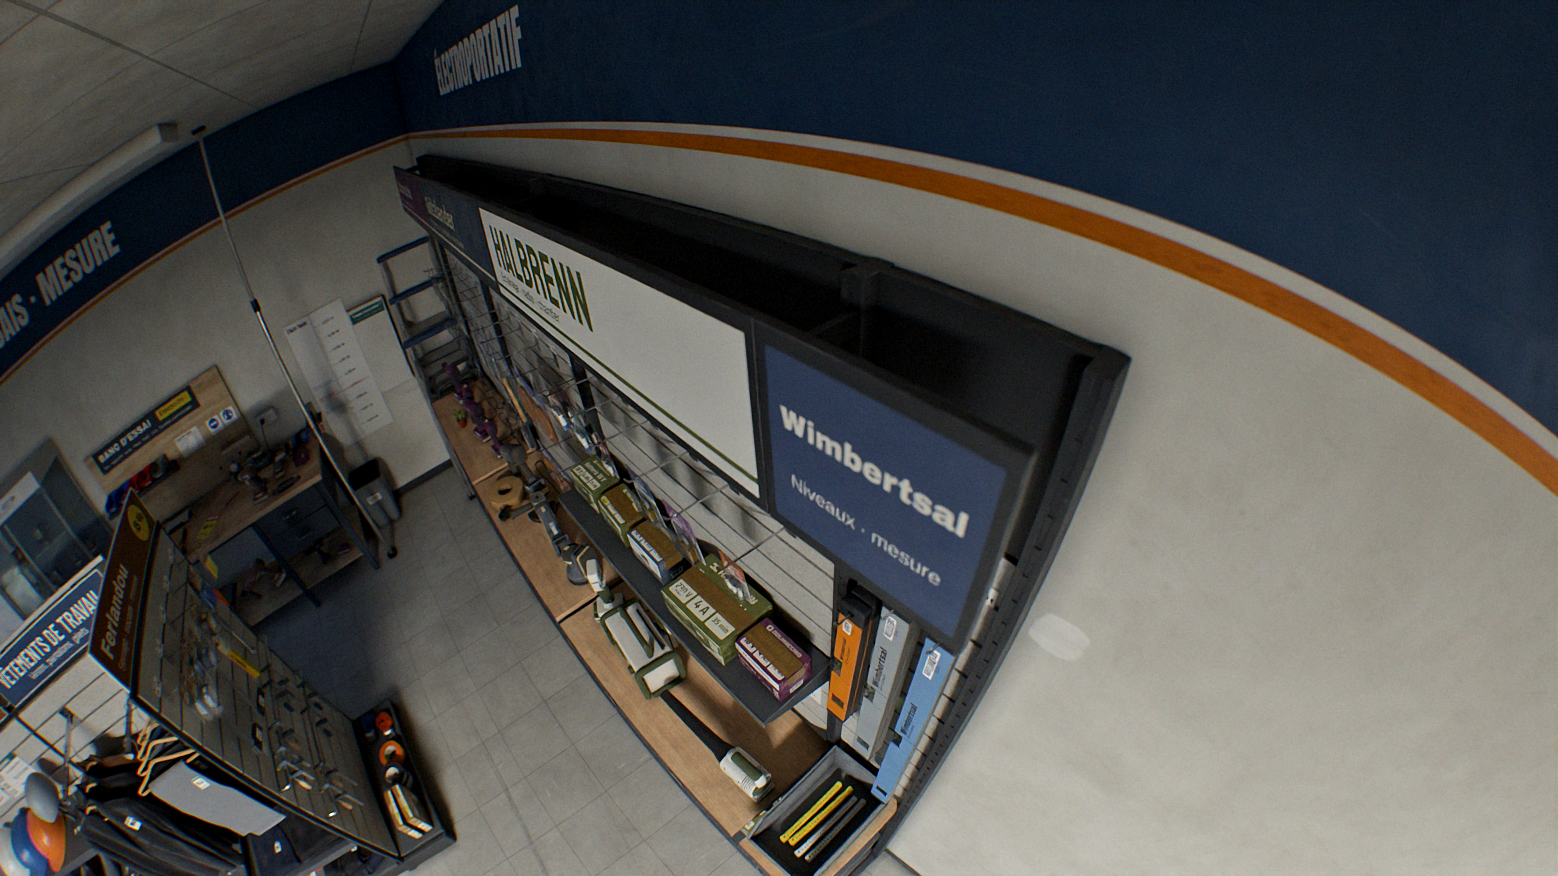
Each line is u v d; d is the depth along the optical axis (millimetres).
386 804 1769
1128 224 396
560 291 875
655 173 875
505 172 1351
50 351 1150
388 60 2249
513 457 2191
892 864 1831
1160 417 450
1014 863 1098
